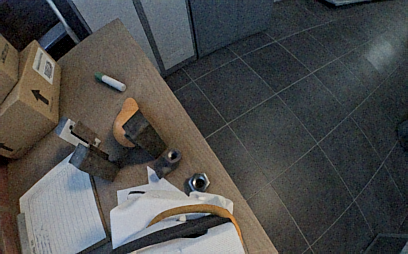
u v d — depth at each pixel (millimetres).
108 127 340
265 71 1297
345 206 957
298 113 1168
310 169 1053
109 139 332
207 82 1314
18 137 304
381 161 995
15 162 361
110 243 275
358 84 1196
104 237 275
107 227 283
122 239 85
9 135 281
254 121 1182
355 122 1105
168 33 1026
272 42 1396
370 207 925
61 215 294
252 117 1192
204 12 1009
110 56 412
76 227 284
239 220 267
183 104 1278
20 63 279
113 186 303
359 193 964
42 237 285
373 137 1053
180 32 1068
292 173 1060
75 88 396
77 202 298
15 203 323
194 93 1296
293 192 1028
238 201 275
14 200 326
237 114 1210
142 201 85
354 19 1488
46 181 321
